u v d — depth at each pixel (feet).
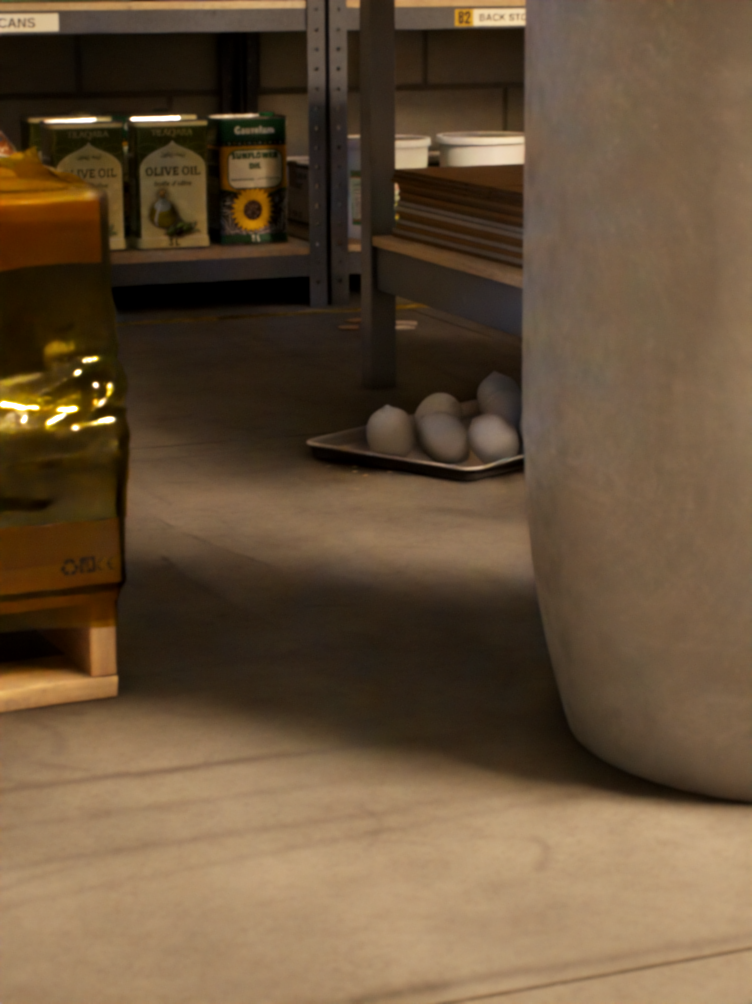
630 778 6.185
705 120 5.521
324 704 6.826
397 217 15.353
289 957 5.066
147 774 6.234
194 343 13.567
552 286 6.011
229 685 7.013
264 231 15.134
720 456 5.674
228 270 14.795
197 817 5.913
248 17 14.496
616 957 5.058
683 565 5.805
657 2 5.540
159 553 8.625
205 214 14.894
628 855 5.644
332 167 14.894
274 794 6.076
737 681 5.839
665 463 5.759
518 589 8.095
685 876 5.511
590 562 6.032
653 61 5.576
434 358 12.994
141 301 15.337
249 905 5.351
